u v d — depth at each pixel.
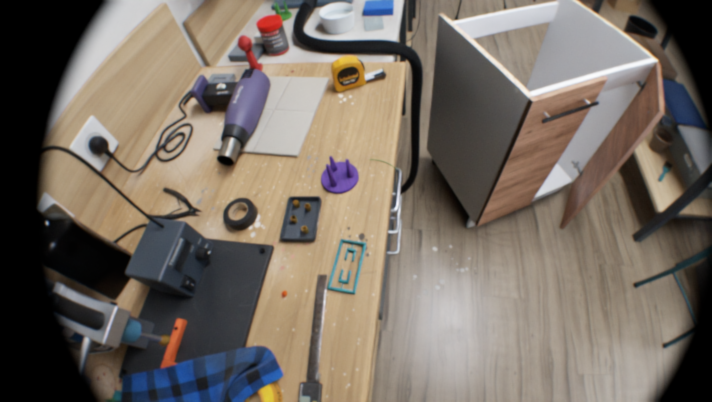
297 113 0.655
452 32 0.986
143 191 0.584
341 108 0.664
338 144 0.608
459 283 1.336
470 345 1.198
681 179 1.276
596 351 1.133
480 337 1.211
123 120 0.584
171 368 0.379
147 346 0.409
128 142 0.603
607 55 1.019
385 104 0.661
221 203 0.552
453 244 1.436
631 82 0.893
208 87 0.661
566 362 1.126
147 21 0.601
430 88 2.045
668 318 1.154
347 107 0.665
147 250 0.399
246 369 0.391
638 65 0.826
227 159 0.580
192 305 0.440
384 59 0.819
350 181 0.548
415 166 1.271
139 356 0.401
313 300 0.446
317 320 0.427
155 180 0.597
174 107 0.724
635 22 1.996
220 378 0.374
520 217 1.485
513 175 1.073
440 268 1.379
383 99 0.670
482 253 1.402
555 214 1.478
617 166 0.932
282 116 0.654
